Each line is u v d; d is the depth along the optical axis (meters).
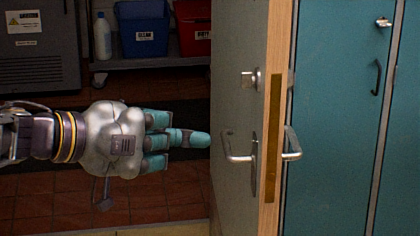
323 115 2.145
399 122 2.203
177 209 3.070
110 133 1.167
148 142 1.206
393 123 2.201
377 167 2.271
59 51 3.705
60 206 3.073
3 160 1.061
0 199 3.106
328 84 2.098
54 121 1.155
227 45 2.037
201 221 3.003
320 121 2.153
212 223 2.689
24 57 3.688
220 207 2.405
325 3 1.976
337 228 2.360
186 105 3.821
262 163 1.563
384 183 2.304
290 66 2.051
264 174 1.577
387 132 2.213
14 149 1.087
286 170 2.218
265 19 1.438
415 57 2.104
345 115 2.158
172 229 2.957
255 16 1.553
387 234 2.408
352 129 2.186
